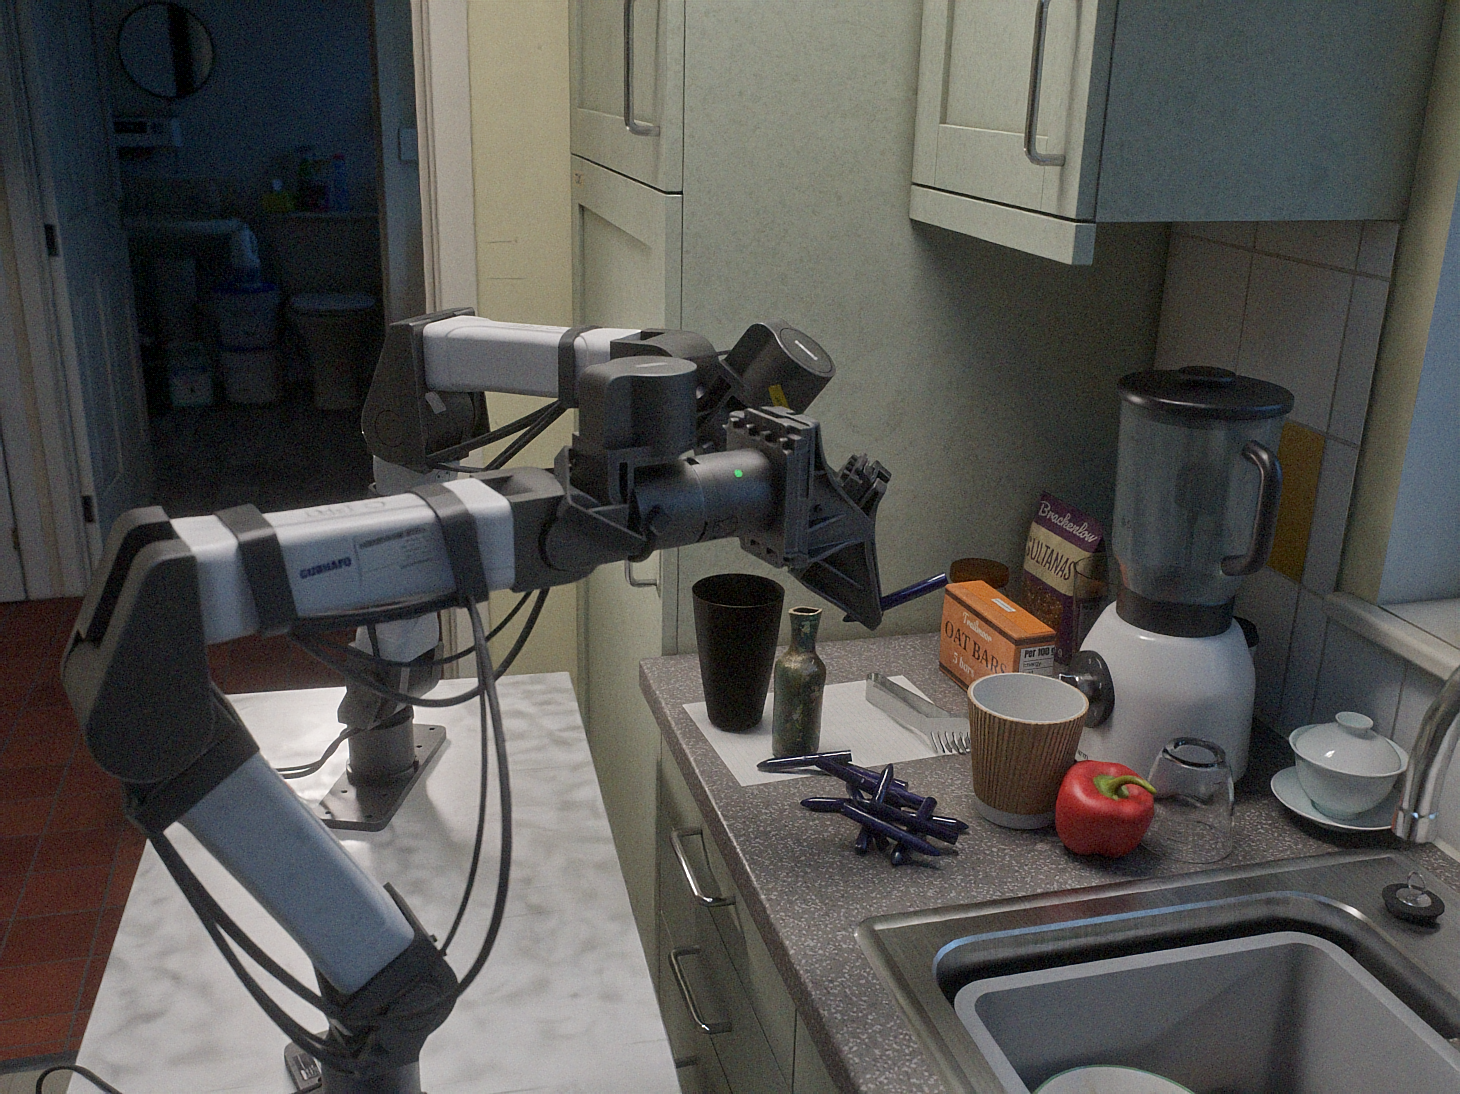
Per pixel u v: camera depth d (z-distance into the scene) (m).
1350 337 1.270
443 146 1.865
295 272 6.490
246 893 1.179
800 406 1.049
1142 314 1.561
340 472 5.373
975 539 1.601
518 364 1.132
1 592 4.014
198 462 5.460
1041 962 1.079
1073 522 1.535
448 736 1.457
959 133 1.321
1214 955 1.087
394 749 1.334
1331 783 1.195
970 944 1.059
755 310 1.443
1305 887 1.132
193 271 6.330
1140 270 1.543
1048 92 1.168
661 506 0.860
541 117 1.900
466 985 0.730
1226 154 1.138
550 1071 0.980
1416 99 1.166
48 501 4.005
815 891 1.116
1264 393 1.192
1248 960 1.097
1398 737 1.245
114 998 1.045
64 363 3.997
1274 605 1.403
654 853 1.666
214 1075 0.969
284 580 0.746
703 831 1.405
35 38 3.727
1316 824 1.230
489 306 1.966
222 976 1.073
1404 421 1.221
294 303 6.185
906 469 1.549
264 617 0.743
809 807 1.234
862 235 1.447
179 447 5.658
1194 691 1.230
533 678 1.597
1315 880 1.142
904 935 1.058
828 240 1.439
